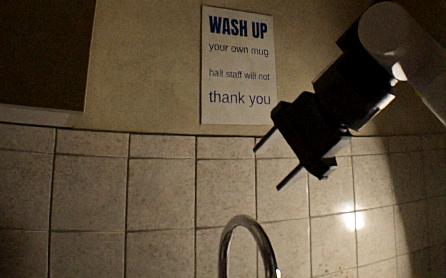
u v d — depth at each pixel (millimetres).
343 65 489
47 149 731
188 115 898
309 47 1126
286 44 1093
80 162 751
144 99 865
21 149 707
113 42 877
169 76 910
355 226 987
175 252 769
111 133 800
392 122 1177
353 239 968
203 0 1021
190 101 912
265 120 981
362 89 467
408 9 1396
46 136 738
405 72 479
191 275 765
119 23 898
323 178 489
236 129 940
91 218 722
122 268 711
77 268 673
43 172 712
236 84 979
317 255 908
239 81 986
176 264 760
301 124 516
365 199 1029
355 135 1095
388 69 465
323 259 911
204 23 997
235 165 900
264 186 913
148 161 815
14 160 694
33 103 480
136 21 919
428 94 421
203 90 934
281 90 1035
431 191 1149
